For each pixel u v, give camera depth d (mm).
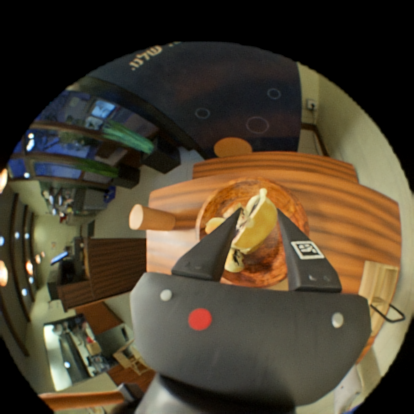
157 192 508
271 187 255
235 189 307
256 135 443
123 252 1124
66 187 1567
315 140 558
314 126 453
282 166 481
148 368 1328
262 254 315
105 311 2807
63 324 1802
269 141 463
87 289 797
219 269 82
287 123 285
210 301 53
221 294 55
